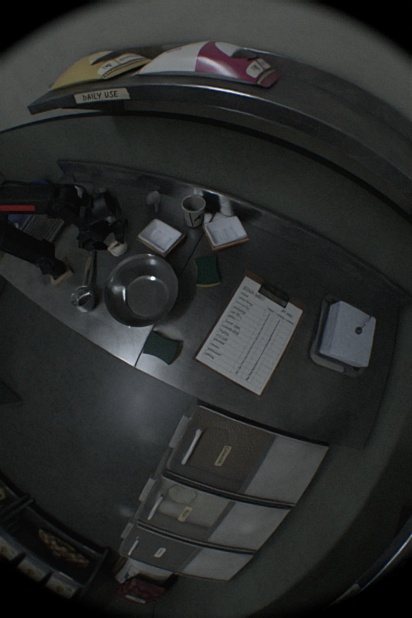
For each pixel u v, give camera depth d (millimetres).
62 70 235
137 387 1339
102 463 1169
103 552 860
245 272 632
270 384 553
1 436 1119
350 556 193
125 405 1302
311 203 495
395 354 569
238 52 133
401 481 265
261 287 618
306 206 514
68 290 610
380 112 171
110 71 174
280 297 599
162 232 641
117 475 1150
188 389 547
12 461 1060
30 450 1128
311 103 161
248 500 595
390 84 112
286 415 530
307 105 157
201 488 609
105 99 196
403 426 384
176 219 681
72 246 652
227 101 172
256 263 645
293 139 345
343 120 155
